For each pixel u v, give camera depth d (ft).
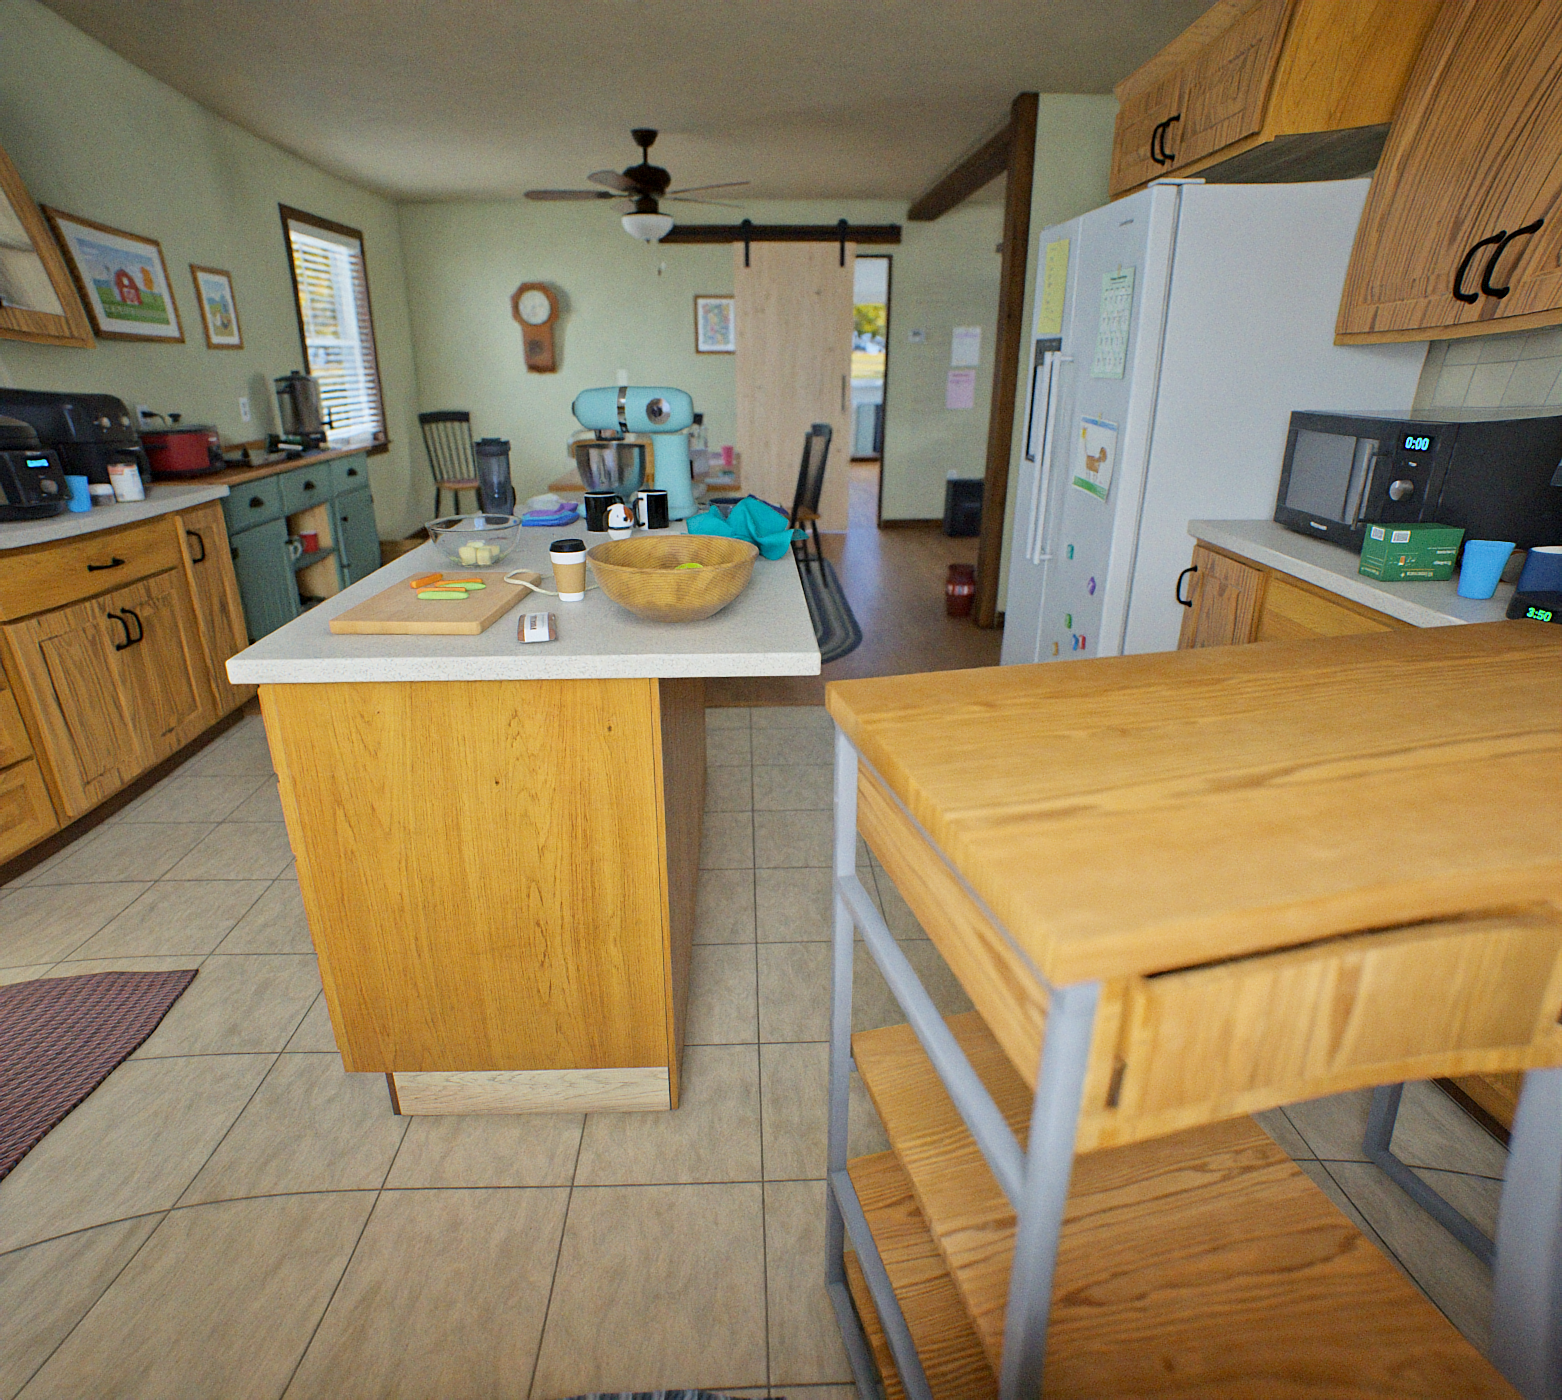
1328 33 6.814
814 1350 4.117
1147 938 1.889
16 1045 6.071
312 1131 5.294
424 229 21.382
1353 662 3.512
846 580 18.680
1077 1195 3.140
